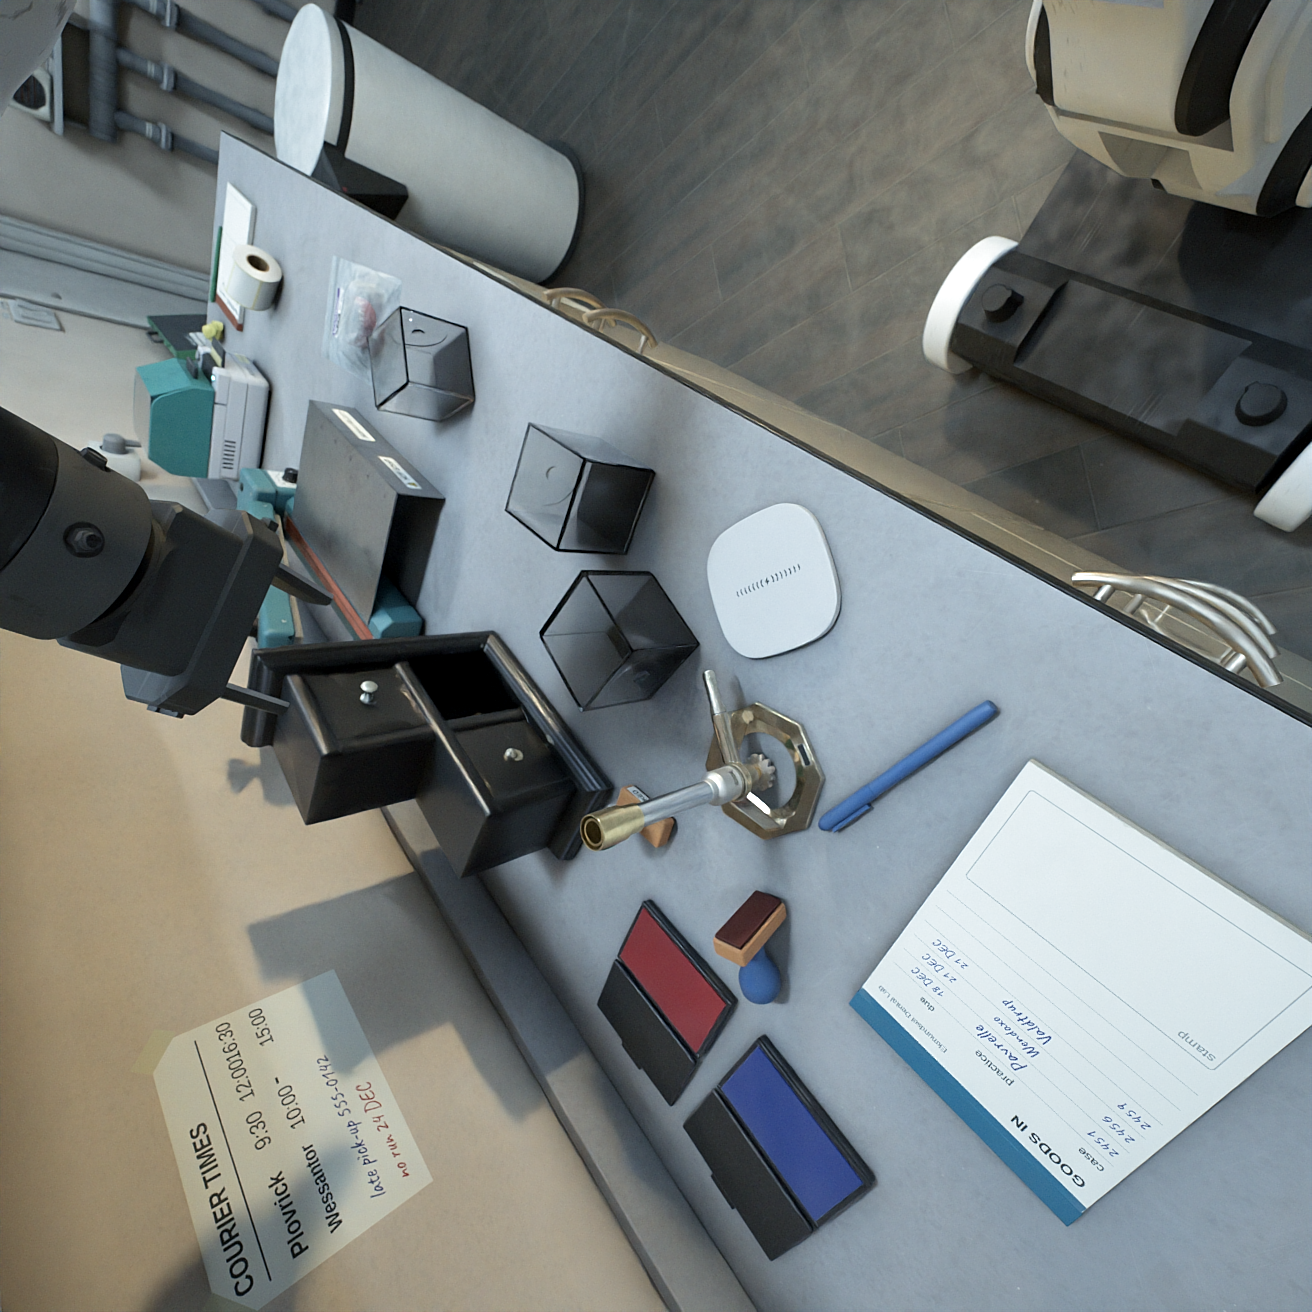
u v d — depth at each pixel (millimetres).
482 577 722
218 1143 500
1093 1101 345
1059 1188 359
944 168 1202
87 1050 517
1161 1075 324
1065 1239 367
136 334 1927
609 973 608
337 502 829
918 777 405
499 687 679
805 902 468
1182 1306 332
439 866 763
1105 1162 343
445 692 700
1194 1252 327
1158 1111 326
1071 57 513
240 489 959
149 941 599
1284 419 772
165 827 696
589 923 638
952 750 390
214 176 2715
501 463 682
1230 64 461
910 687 405
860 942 441
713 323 1579
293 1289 452
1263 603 951
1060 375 940
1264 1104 305
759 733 484
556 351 610
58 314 1820
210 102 2531
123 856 654
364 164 1482
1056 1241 371
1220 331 820
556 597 636
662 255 1671
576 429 598
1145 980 325
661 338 1694
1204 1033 311
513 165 1682
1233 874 307
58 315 1814
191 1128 502
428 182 1574
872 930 434
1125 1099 335
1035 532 895
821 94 1352
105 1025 535
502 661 679
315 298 975
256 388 1102
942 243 1214
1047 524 1131
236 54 2504
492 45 2085
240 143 1145
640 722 569
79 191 2502
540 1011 664
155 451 1067
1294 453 829
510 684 665
